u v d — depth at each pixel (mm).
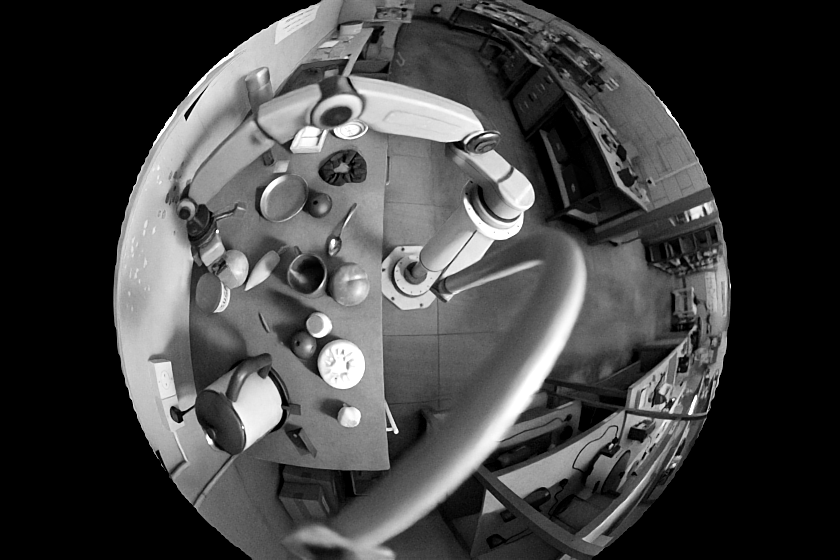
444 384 1477
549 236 180
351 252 539
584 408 1430
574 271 134
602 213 1691
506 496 483
